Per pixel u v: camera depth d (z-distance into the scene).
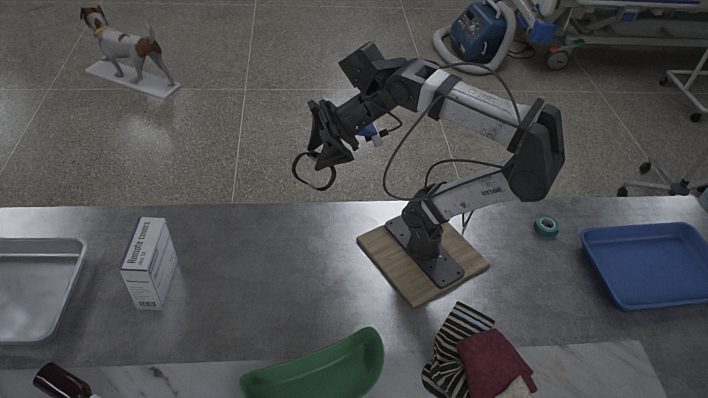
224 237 1.092
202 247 1.070
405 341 0.947
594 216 1.207
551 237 1.152
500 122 0.769
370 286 1.028
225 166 2.533
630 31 3.490
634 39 3.320
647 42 3.344
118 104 2.832
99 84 2.955
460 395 0.871
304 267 1.051
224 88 3.001
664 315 1.022
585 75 3.372
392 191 2.484
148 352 0.899
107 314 0.946
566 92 3.209
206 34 3.431
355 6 3.862
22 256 1.019
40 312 0.936
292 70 3.183
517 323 0.989
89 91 2.901
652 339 0.981
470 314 0.993
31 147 2.542
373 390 0.874
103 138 2.624
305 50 3.362
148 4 3.686
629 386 0.906
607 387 0.903
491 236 1.142
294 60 3.266
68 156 2.513
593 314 1.014
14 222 1.083
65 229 1.079
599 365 0.932
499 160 2.699
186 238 1.084
